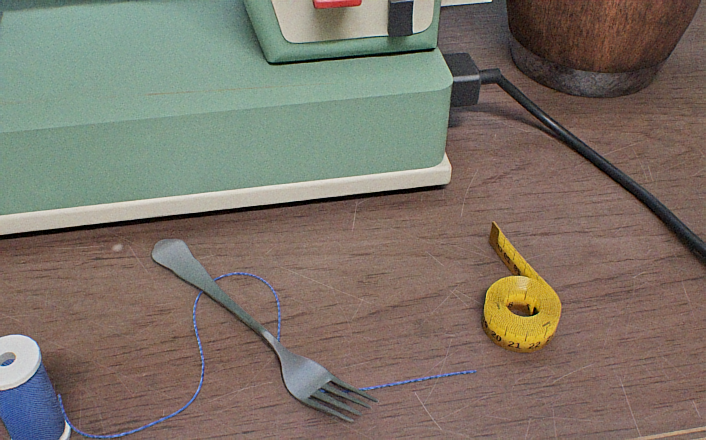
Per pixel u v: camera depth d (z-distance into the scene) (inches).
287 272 16.95
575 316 16.14
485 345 15.58
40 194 16.72
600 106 21.49
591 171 19.49
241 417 14.35
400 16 16.56
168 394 14.69
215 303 16.30
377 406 14.55
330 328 15.86
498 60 23.11
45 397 13.03
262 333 15.35
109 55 17.63
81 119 15.89
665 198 18.79
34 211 16.99
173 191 17.31
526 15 20.96
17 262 17.09
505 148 20.12
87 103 16.29
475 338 15.71
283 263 17.14
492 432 14.18
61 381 14.88
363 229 17.93
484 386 14.89
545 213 18.37
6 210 16.84
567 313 16.20
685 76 22.59
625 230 17.98
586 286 16.74
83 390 14.74
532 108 20.07
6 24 18.56
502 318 15.28
